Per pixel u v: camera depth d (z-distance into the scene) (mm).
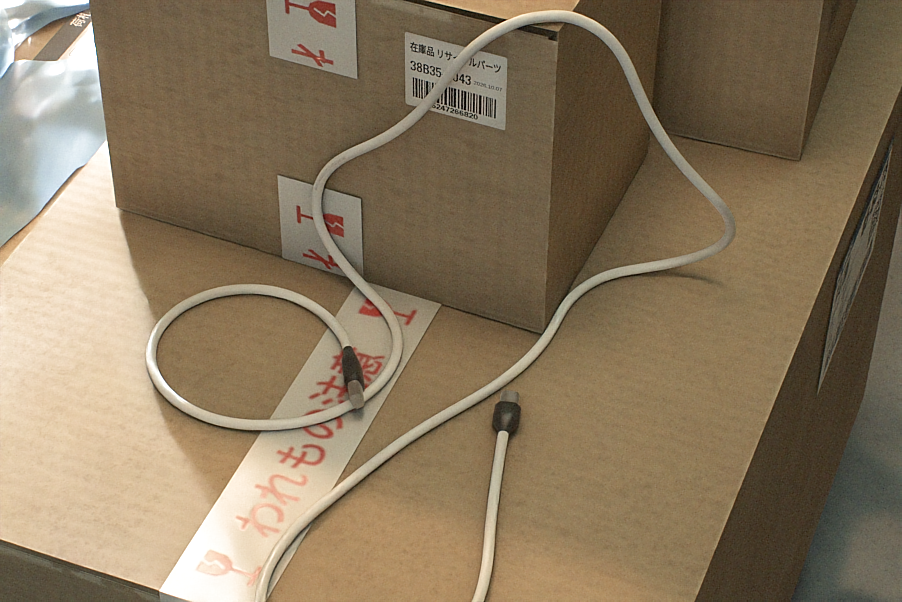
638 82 1054
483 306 1161
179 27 1121
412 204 1136
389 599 1021
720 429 1106
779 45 1220
